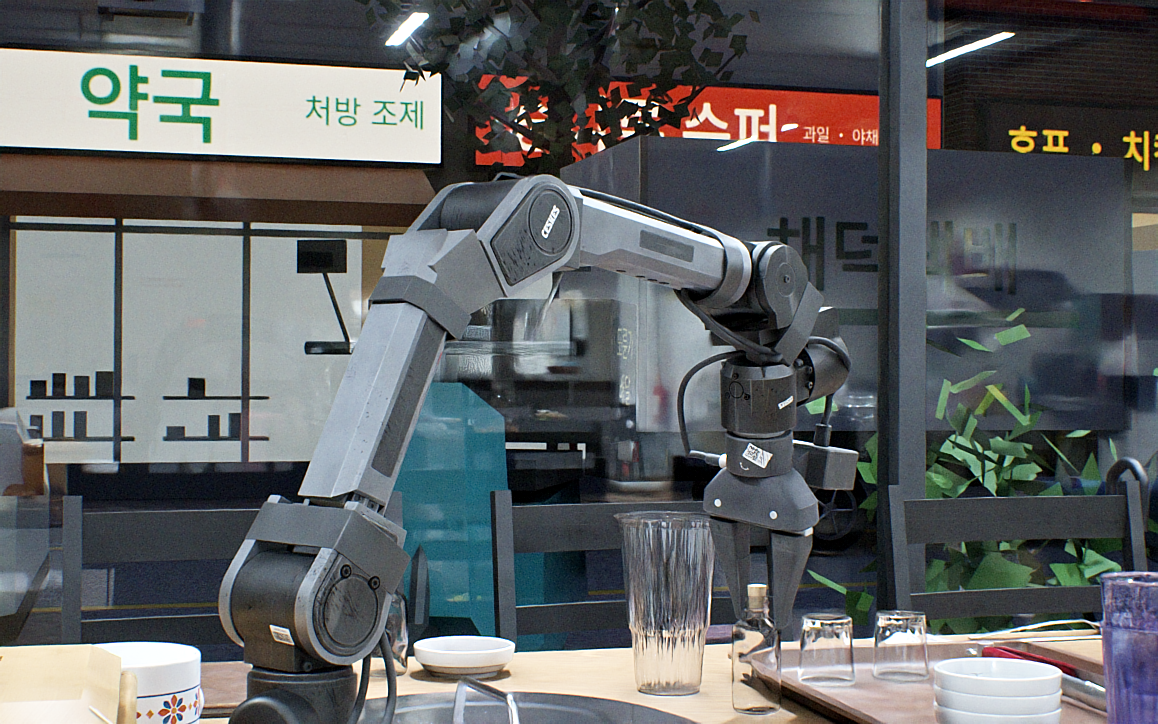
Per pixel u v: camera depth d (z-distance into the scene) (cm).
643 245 119.5
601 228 116.2
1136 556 245.3
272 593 97.5
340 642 96.7
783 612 135.8
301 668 97.3
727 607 229.3
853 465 139.6
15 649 98.7
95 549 206.5
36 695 84.7
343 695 98.2
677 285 126.9
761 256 129.6
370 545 98.3
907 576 232.6
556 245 110.1
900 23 279.8
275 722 94.4
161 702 115.3
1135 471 272.8
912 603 233.0
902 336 279.4
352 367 104.2
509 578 218.2
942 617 235.4
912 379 279.8
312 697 97.0
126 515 208.0
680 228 123.7
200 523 211.2
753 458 132.4
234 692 139.9
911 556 279.5
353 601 97.4
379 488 101.3
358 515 97.7
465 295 106.0
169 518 210.0
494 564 219.3
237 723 95.0
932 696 143.0
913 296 280.0
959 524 238.9
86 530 206.1
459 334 105.6
